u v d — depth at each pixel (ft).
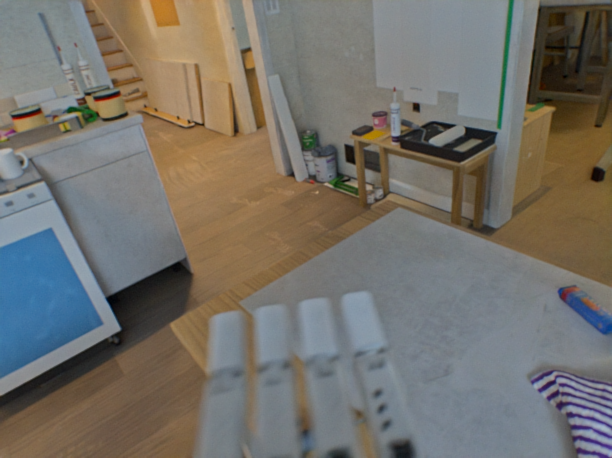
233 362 0.566
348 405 0.491
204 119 16.773
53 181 5.903
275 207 9.599
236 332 0.601
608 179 8.494
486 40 6.363
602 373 2.168
